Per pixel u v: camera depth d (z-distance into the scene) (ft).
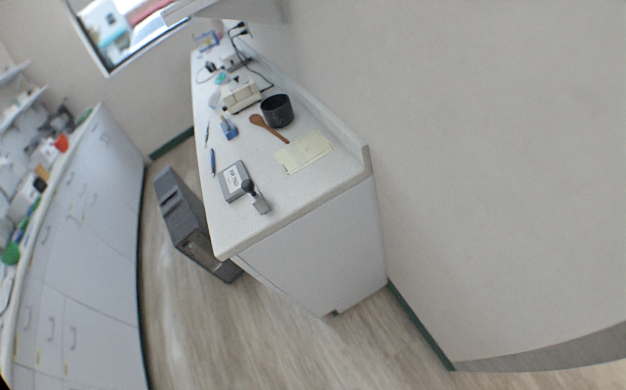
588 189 0.381
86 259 3.267
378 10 0.786
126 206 5.462
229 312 3.910
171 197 3.846
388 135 1.286
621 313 0.303
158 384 3.091
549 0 0.279
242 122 2.604
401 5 0.673
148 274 4.847
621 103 0.237
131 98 6.500
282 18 1.682
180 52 6.524
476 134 0.700
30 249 2.011
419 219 1.451
